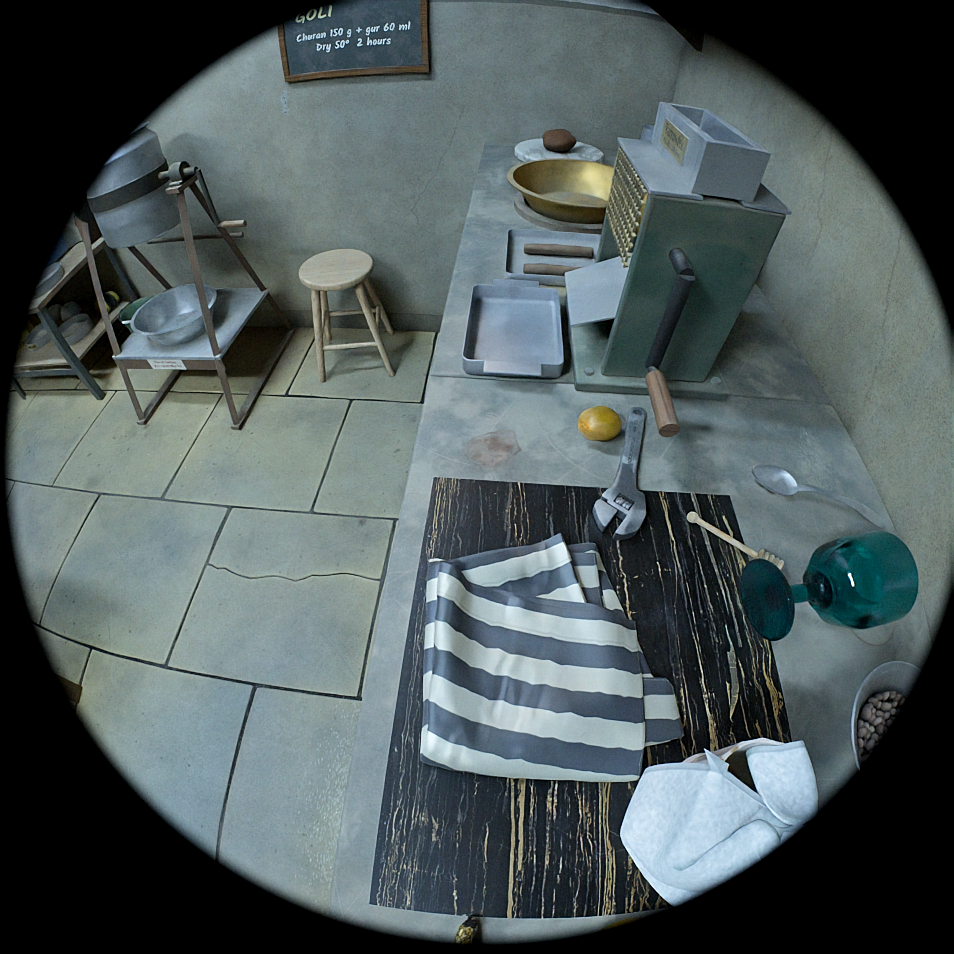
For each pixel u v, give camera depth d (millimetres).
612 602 402
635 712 331
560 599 398
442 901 260
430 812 300
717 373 595
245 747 991
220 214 1612
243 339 2014
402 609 401
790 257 695
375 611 1235
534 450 523
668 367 563
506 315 695
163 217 1226
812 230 630
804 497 487
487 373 598
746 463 517
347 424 1678
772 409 578
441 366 617
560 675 351
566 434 540
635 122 1293
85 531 1348
